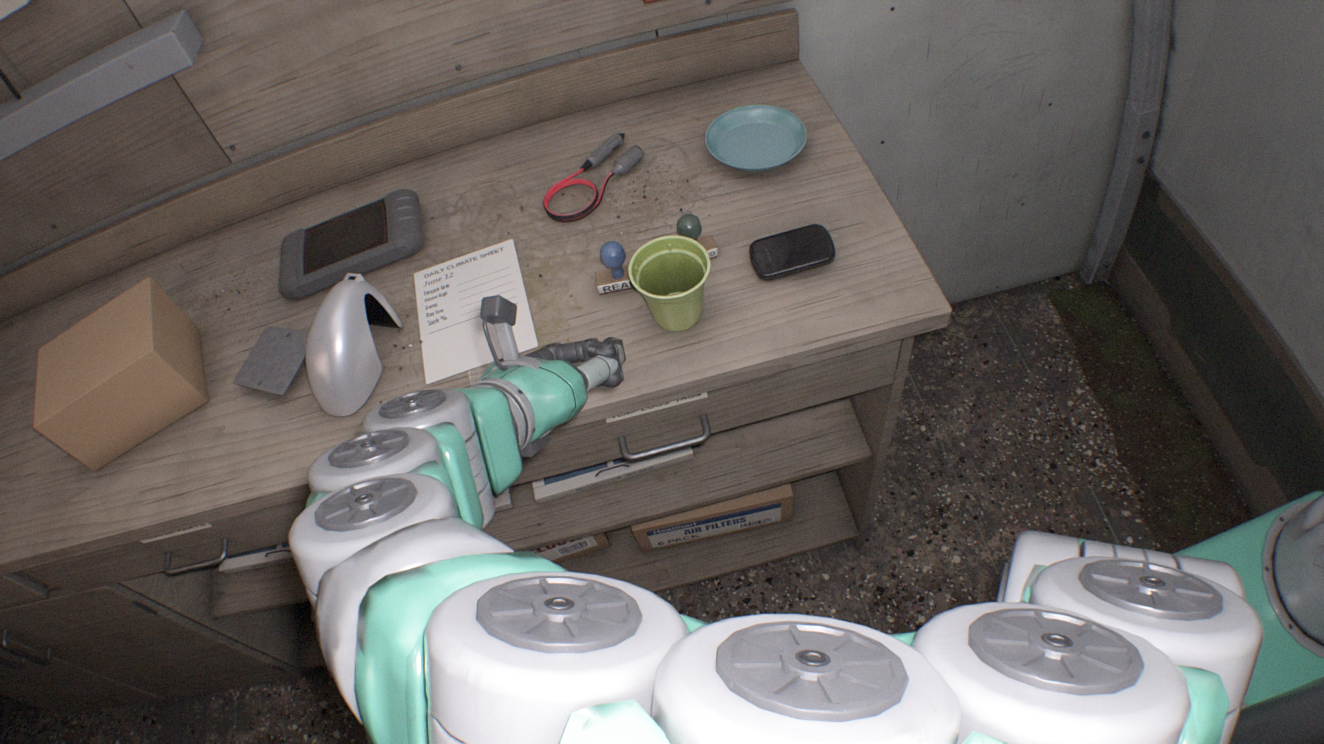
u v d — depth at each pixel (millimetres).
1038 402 1729
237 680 1510
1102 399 1700
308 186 1167
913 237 1669
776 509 1517
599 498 1315
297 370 972
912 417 1766
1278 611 614
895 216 955
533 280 988
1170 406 1648
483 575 253
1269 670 587
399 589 240
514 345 565
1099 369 1742
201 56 949
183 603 1224
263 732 1565
